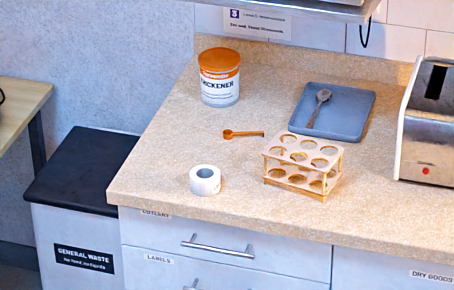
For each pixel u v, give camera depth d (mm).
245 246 2554
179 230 2587
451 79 2549
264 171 2536
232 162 2627
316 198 2513
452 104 2465
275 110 2804
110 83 3185
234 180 2571
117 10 3045
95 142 3143
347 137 2676
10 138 3007
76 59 3175
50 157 3090
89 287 3085
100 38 3112
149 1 3000
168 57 3080
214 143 2691
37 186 2980
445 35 2795
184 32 3021
